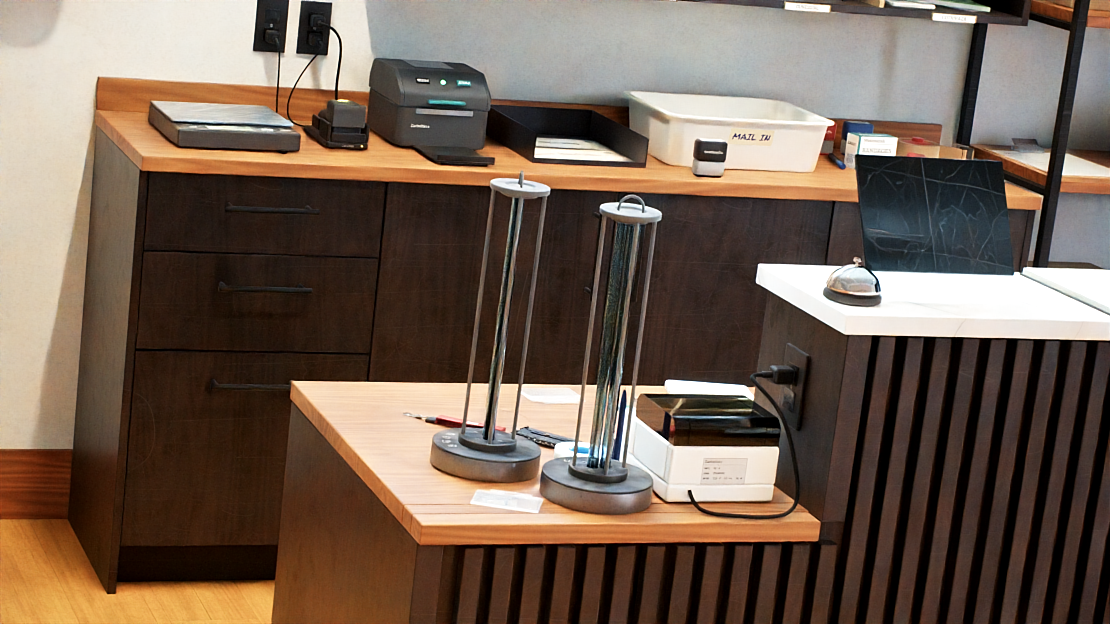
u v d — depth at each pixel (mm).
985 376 3707
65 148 5386
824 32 5929
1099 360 3767
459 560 3507
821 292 3701
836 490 3665
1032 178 5825
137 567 5239
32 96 5334
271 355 5148
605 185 5287
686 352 5471
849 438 3651
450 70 5409
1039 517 3813
